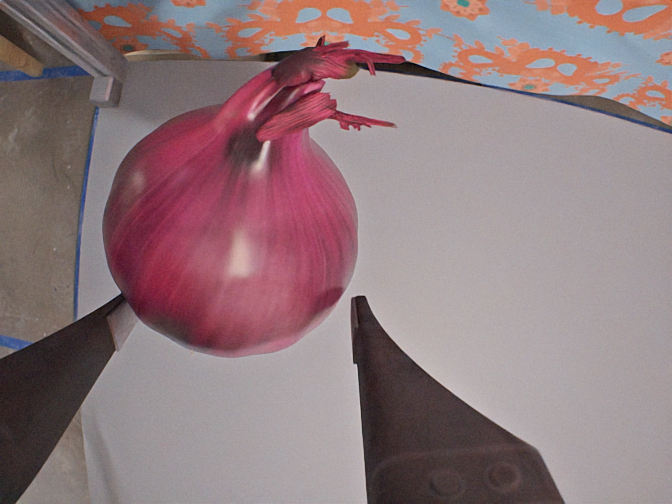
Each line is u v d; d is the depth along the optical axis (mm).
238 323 86
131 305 89
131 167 85
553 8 165
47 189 1018
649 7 145
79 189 1022
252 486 265
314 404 266
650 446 276
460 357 270
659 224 275
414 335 268
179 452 263
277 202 84
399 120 268
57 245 1020
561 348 272
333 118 81
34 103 1015
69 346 80
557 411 272
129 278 84
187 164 80
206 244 79
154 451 263
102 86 243
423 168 269
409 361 83
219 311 83
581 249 272
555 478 273
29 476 60
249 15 213
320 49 74
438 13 202
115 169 262
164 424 263
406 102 268
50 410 69
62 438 1019
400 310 268
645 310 275
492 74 253
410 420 64
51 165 1018
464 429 61
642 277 274
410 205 268
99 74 242
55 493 1017
